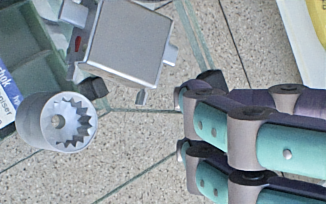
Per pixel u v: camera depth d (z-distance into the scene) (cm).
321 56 173.2
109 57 39.1
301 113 18.6
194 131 16.5
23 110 38.5
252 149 14.4
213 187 16.0
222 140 15.1
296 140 13.7
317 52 172.2
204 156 16.8
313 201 14.2
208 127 15.6
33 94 39.3
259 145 14.2
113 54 39.3
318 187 14.5
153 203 165.7
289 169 14.1
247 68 175.7
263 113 14.6
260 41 176.8
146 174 163.5
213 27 168.3
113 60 39.3
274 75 180.9
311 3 166.6
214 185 16.0
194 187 17.2
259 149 14.2
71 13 38.9
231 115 14.6
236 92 19.3
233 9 170.8
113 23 39.0
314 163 13.6
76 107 38.9
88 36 38.6
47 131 36.5
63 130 38.6
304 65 170.8
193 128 16.5
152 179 164.7
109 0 38.7
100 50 38.8
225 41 170.8
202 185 16.5
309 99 18.6
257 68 177.5
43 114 36.3
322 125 13.7
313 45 171.2
